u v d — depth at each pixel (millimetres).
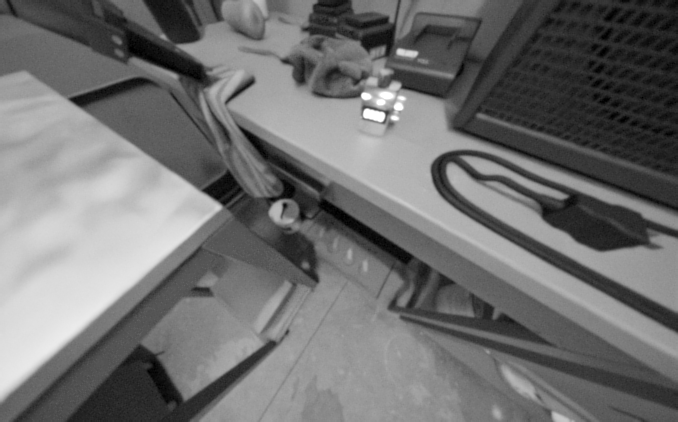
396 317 865
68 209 107
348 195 254
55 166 126
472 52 337
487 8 291
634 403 196
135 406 556
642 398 182
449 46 224
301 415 679
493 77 152
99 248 95
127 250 95
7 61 350
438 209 148
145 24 552
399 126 211
